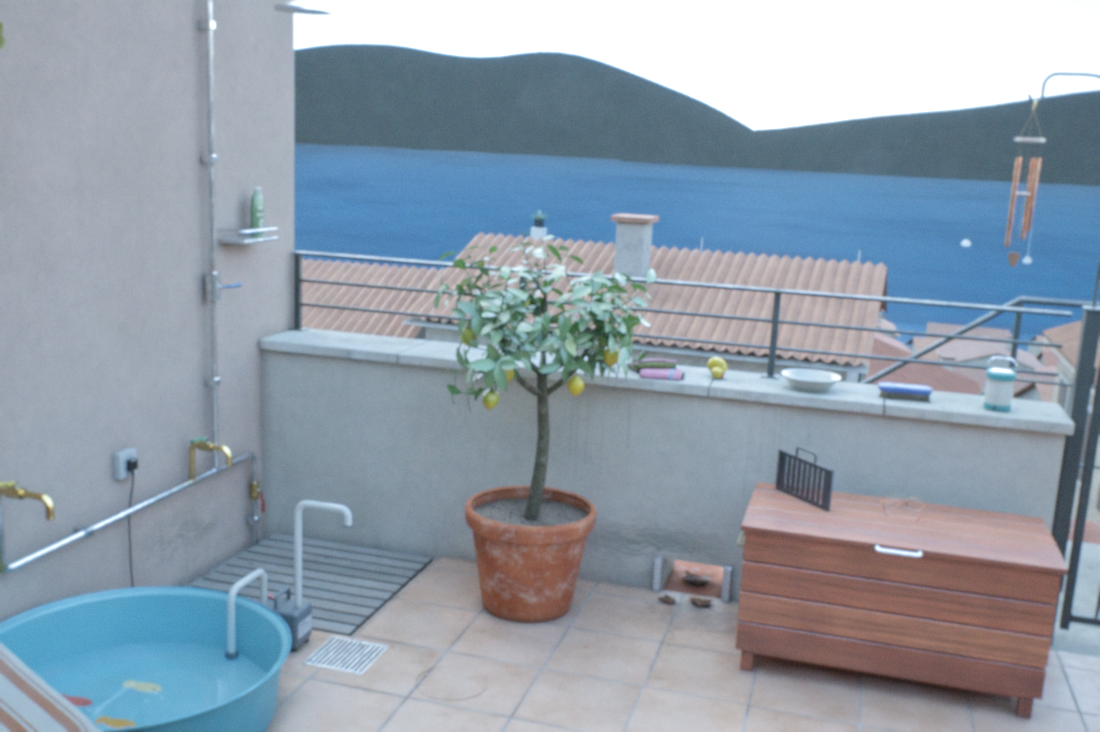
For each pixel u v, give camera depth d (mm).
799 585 3343
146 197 3557
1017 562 3137
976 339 3822
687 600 3985
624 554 4084
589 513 3856
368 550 4324
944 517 3504
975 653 3233
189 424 3921
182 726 2674
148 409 3681
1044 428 3565
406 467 4270
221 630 3361
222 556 4225
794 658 3390
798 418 3811
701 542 3992
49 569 3291
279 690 3199
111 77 3336
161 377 3733
